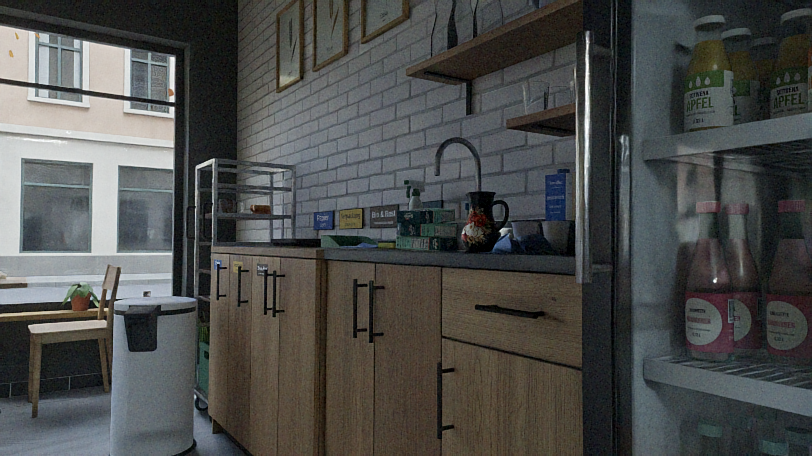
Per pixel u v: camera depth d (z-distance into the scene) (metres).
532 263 1.112
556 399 1.073
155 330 2.517
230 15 4.390
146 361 2.526
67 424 3.081
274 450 2.157
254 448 2.337
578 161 0.783
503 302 1.194
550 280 1.089
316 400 1.887
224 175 4.343
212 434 2.911
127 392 2.525
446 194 2.214
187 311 2.646
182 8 4.201
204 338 3.941
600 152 0.827
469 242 1.405
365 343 1.668
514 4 1.928
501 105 1.970
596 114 0.834
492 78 2.008
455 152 2.175
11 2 3.650
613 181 0.812
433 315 1.396
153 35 4.091
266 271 2.162
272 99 3.792
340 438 1.785
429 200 2.306
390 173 2.561
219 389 2.759
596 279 0.828
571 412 1.044
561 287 1.067
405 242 1.787
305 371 1.941
